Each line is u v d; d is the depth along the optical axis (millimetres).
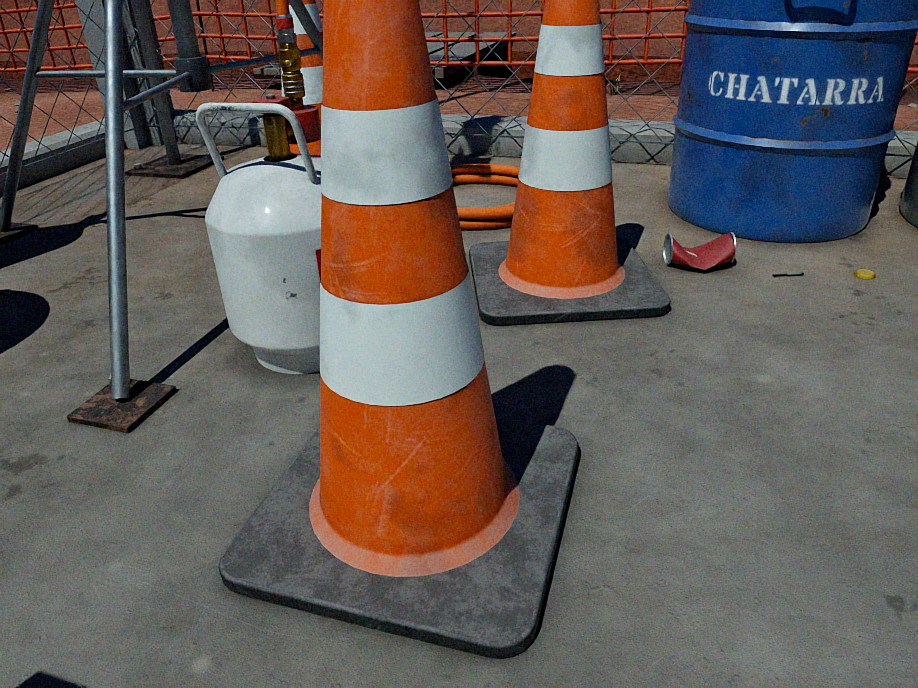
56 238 1342
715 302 1005
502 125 1732
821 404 776
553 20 871
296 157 804
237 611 556
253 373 876
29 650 527
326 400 548
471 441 551
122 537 632
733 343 901
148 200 1534
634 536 613
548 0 872
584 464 702
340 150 448
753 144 1128
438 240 480
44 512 663
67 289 1125
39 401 835
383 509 549
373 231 462
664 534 614
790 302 997
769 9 1034
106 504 671
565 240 970
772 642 513
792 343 896
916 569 566
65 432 778
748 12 1057
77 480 704
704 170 1219
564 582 572
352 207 460
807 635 517
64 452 745
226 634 537
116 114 811
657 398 798
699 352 884
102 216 1449
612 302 977
